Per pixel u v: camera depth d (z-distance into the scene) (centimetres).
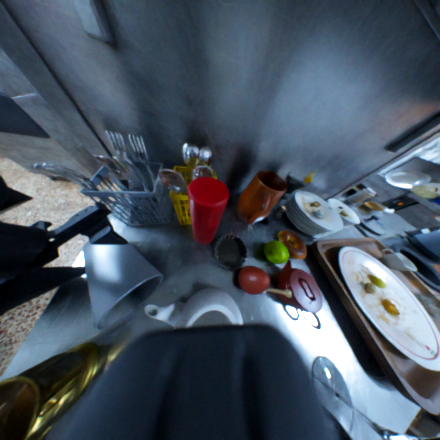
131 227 26.3
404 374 20.0
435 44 17.1
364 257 34.5
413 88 21.8
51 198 102.7
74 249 83.6
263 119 22.8
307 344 20.8
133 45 13.5
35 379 9.3
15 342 54.6
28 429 8.0
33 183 107.2
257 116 22.2
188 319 13.8
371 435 16.0
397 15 14.4
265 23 13.6
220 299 16.5
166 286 21.1
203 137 24.1
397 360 21.2
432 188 139.4
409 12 14.3
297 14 13.4
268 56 15.9
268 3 12.5
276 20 13.5
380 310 25.8
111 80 15.5
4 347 53.0
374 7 13.7
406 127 29.2
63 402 10.3
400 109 25.0
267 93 19.4
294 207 38.6
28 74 13.7
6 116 67.8
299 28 14.2
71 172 12.9
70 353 12.5
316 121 24.6
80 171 108.2
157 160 26.9
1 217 84.3
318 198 43.9
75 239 87.7
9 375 12.4
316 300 21.4
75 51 13.2
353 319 23.9
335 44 15.8
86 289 18.2
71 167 103.5
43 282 12.9
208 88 17.8
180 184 18.6
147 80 16.1
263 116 22.3
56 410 9.8
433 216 131.1
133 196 18.4
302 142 28.6
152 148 24.4
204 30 13.4
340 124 26.0
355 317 23.6
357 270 31.8
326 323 23.8
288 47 15.4
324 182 45.9
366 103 22.9
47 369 10.4
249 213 29.5
